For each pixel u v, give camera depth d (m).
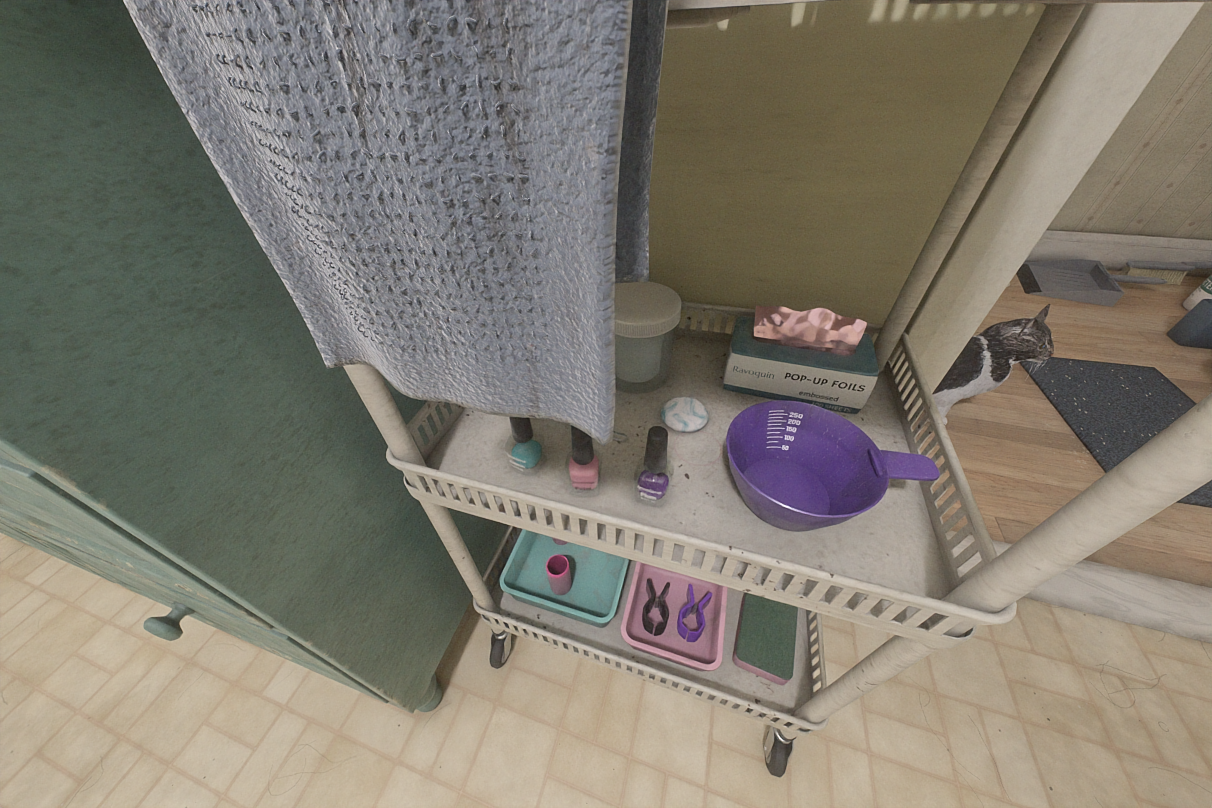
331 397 0.328
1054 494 0.833
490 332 0.135
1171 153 1.262
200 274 0.231
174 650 0.691
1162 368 1.090
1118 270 1.472
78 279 0.188
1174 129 1.230
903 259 0.419
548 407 0.155
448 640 0.585
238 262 0.248
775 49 0.347
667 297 0.419
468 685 0.637
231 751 0.590
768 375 0.417
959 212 0.343
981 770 0.542
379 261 0.124
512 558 0.591
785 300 0.484
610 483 0.366
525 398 0.153
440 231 0.112
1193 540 0.752
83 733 0.613
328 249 0.127
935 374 0.474
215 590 0.290
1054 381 1.055
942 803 0.521
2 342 0.171
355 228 0.117
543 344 0.137
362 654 0.417
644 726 0.591
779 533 0.325
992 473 0.877
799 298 0.477
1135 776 0.532
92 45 0.179
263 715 0.620
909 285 0.393
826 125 0.369
